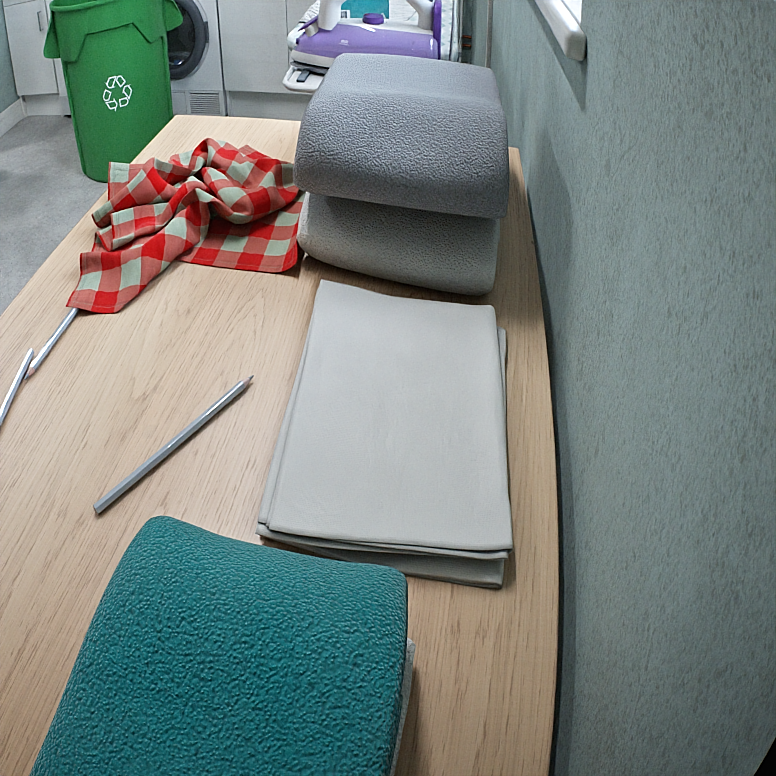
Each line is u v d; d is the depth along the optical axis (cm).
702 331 20.7
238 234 69.1
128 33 252.8
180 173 75.2
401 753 27.8
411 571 36.5
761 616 10.4
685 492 20.2
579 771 23.4
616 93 36.8
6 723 29.3
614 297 36.2
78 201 276.6
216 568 28.3
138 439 47.6
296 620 25.4
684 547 19.0
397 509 38.8
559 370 52.2
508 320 54.5
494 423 42.5
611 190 38.3
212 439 47.2
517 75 100.0
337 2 95.6
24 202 283.1
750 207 16.0
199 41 308.7
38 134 352.8
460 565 35.8
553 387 54.0
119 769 19.8
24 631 34.6
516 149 82.2
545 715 27.4
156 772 19.9
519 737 26.8
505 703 28.7
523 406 46.3
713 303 19.6
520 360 50.3
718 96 18.8
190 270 64.8
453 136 54.1
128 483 43.5
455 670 31.1
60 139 340.5
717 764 9.2
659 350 26.3
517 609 33.3
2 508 42.5
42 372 54.3
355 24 96.0
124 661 24.1
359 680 22.9
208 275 63.9
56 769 19.4
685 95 23.1
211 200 67.0
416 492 39.7
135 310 60.3
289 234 67.9
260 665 23.8
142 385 52.2
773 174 13.7
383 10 112.9
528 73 85.4
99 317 59.9
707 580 15.9
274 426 47.7
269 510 40.0
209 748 21.0
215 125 94.5
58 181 296.3
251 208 68.4
